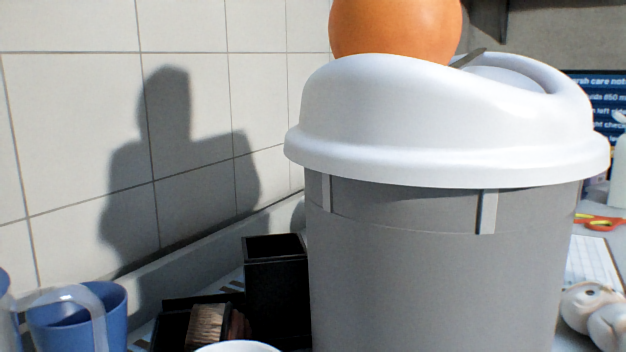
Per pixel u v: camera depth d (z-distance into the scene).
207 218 0.654
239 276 0.641
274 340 0.482
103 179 0.503
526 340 0.314
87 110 0.478
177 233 0.607
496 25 1.823
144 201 0.555
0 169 0.412
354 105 0.288
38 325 0.353
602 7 1.638
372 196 0.295
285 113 0.792
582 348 0.476
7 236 0.424
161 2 0.542
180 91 0.583
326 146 0.300
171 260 0.557
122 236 0.533
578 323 0.478
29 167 0.434
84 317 0.423
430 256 0.288
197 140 0.619
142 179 0.548
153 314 0.541
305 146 0.314
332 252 0.331
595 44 1.673
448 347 0.304
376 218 0.297
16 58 0.413
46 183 0.450
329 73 0.305
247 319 0.451
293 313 0.478
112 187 0.514
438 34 0.317
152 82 0.544
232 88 0.667
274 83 0.755
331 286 0.341
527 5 1.754
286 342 0.480
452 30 0.325
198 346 0.417
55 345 0.355
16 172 0.424
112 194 0.515
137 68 0.524
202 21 0.602
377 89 0.277
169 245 0.597
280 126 0.784
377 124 0.279
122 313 0.385
